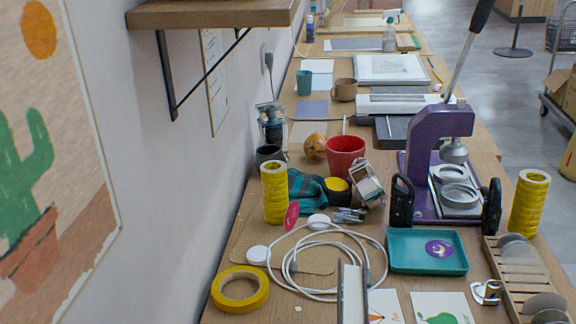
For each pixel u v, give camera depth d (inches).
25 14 15.17
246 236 41.42
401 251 38.74
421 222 41.80
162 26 22.45
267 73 65.89
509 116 145.46
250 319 33.28
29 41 15.38
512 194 45.64
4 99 14.27
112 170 21.45
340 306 18.91
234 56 45.51
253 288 35.95
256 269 36.77
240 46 48.14
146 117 25.12
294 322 32.87
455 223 41.48
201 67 34.86
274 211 41.91
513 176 114.67
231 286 36.24
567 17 254.78
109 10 20.98
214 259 39.19
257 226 42.64
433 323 32.20
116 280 21.98
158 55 26.66
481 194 44.87
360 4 235.13
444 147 45.14
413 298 34.28
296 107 69.43
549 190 108.66
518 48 204.65
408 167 45.66
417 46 92.50
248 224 42.96
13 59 14.64
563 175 113.12
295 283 36.23
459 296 34.26
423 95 63.10
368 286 35.33
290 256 38.83
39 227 16.01
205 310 34.20
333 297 34.79
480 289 34.76
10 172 14.57
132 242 23.62
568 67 183.16
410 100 61.66
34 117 15.68
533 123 140.35
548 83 136.74
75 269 18.24
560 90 133.85
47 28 16.31
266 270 37.66
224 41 41.57
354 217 42.18
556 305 30.79
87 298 19.46
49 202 16.55
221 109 40.15
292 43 98.56
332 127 62.77
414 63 81.73
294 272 36.78
